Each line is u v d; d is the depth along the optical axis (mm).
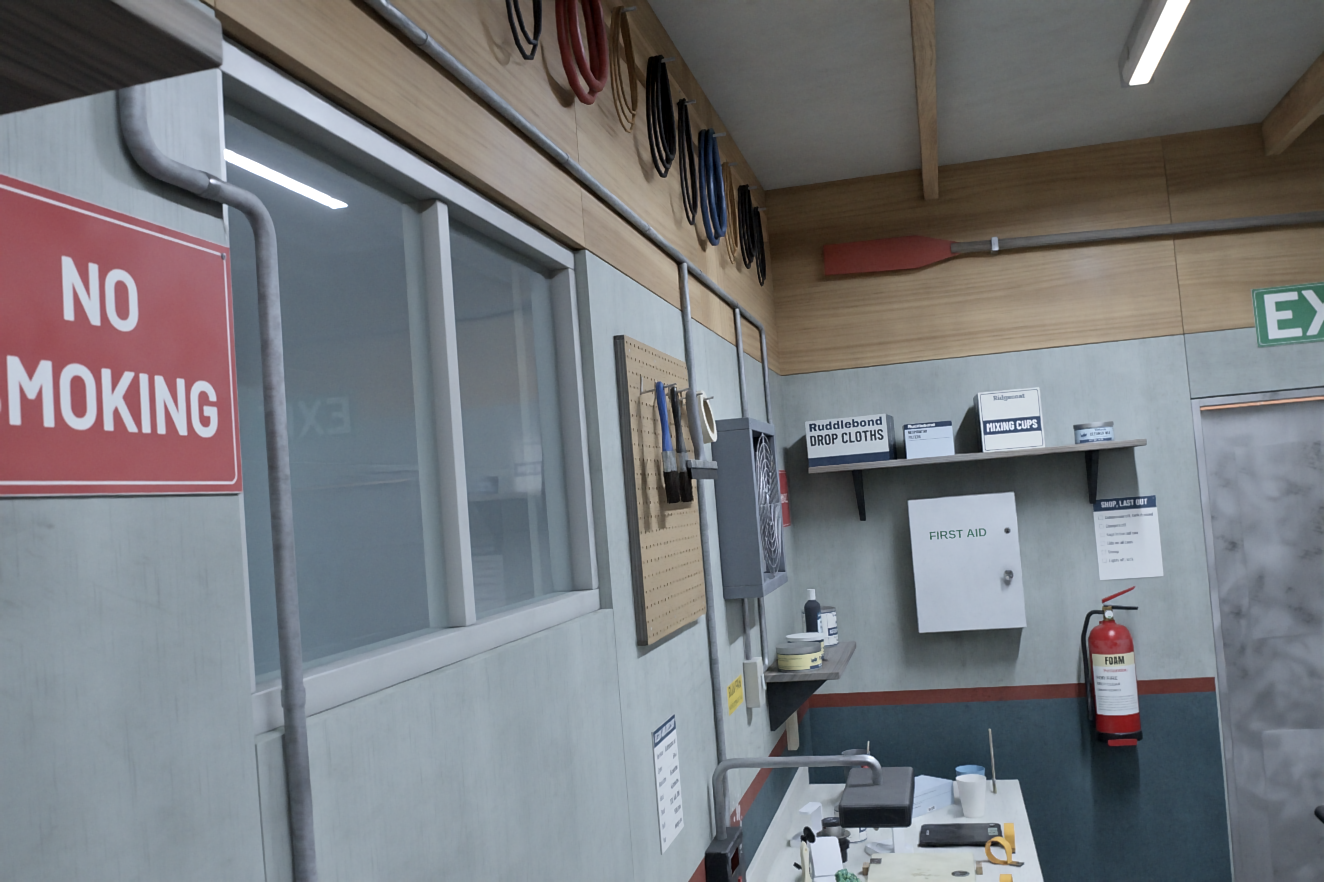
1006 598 3792
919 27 2494
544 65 1757
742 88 3124
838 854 2788
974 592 3818
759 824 2946
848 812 2186
